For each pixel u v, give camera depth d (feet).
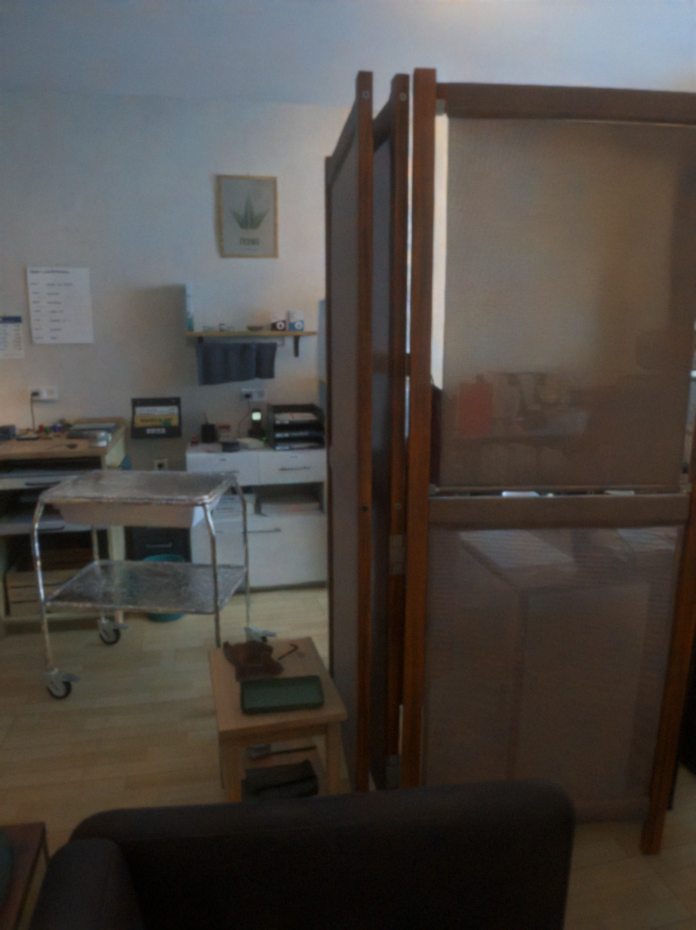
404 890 2.737
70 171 10.114
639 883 4.951
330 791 5.095
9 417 10.669
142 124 10.196
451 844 2.734
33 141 9.909
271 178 10.729
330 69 9.186
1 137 9.798
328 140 10.851
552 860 2.876
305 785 5.339
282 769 5.541
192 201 10.599
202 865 2.519
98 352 10.767
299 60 8.860
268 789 5.305
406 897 2.747
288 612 10.096
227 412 11.426
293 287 11.230
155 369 11.019
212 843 2.526
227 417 11.443
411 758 4.940
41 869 2.454
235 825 2.564
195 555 10.381
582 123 4.072
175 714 7.347
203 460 10.103
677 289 4.305
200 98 10.298
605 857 5.231
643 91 4.011
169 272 10.750
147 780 6.222
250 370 10.702
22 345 10.479
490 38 8.127
